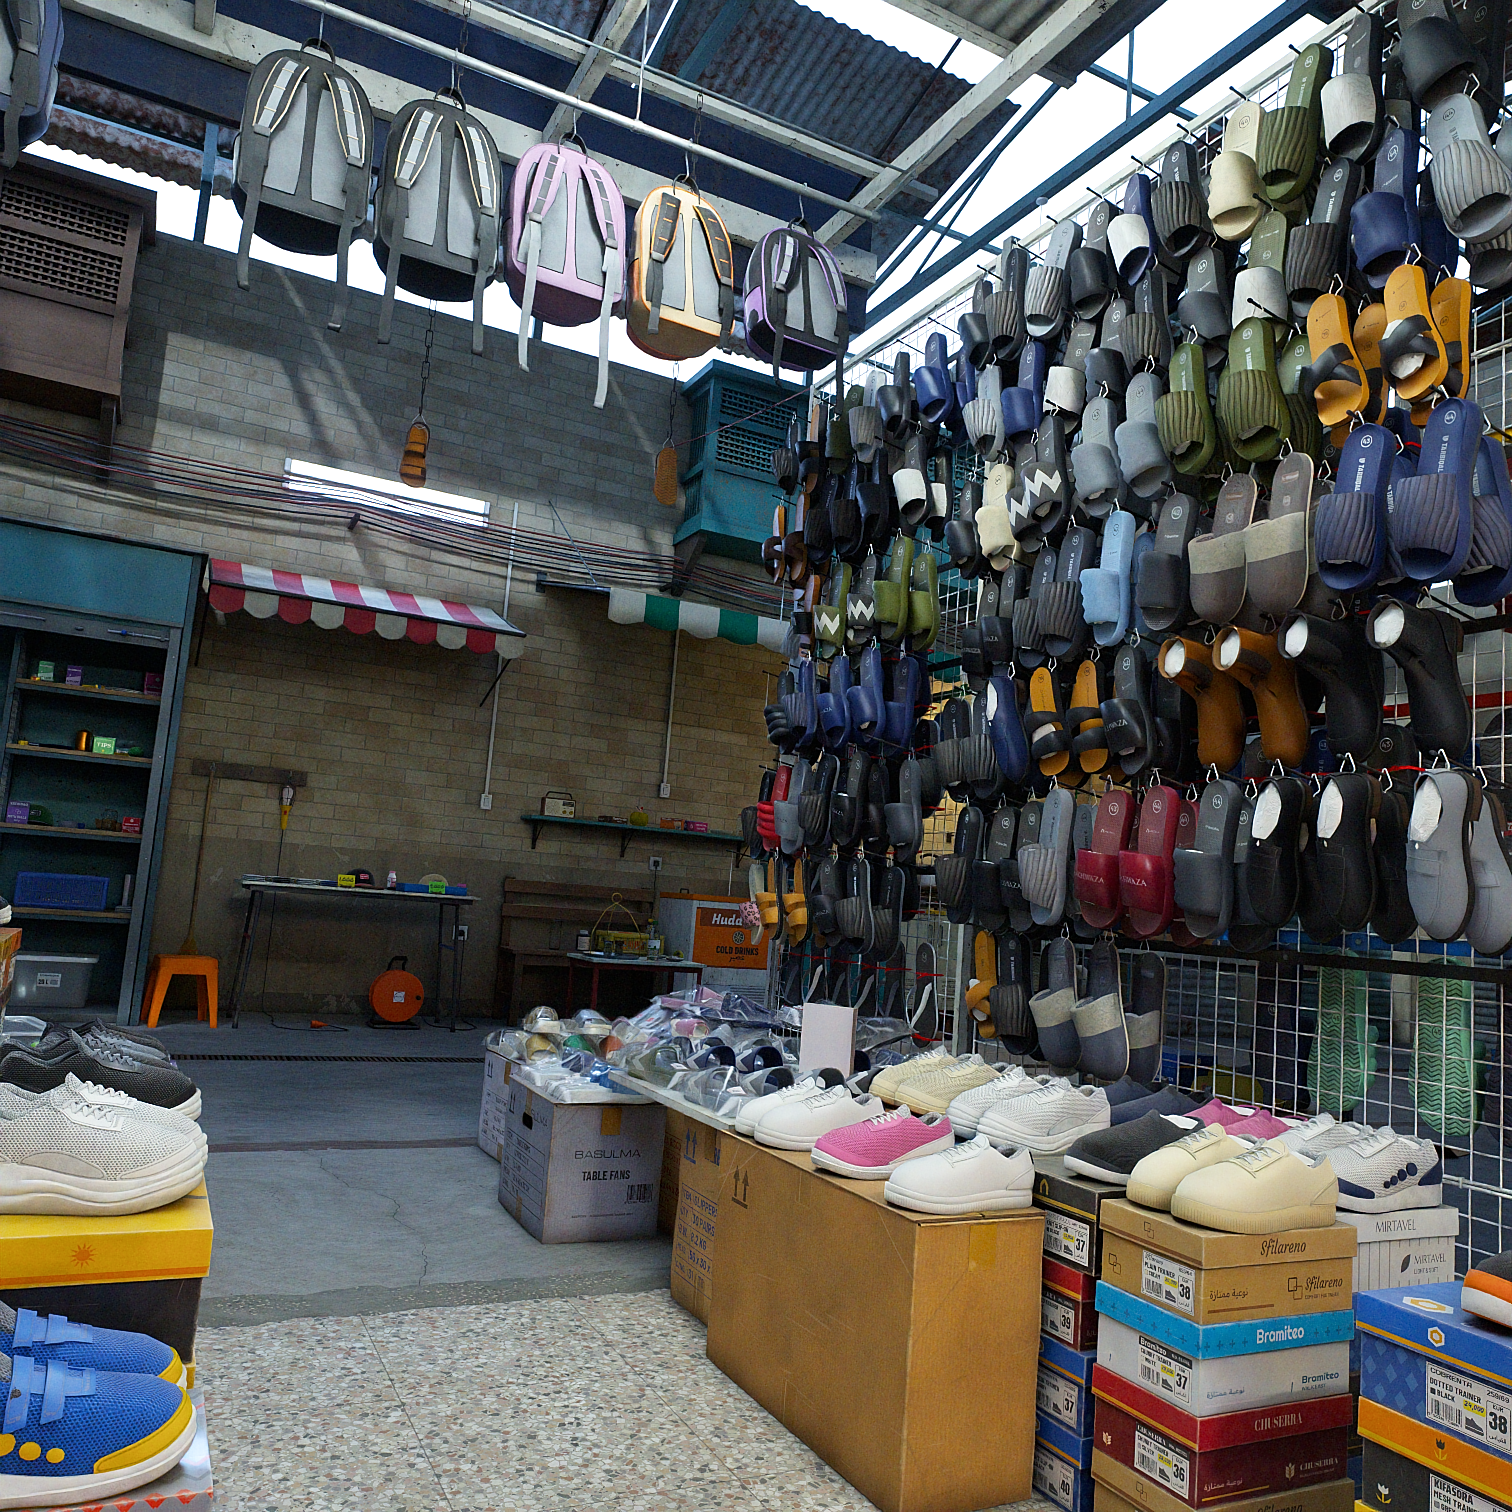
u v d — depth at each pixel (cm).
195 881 654.2
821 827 355.7
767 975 422.7
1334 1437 161.4
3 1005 197.4
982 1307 170.3
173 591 597.4
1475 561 193.8
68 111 653.6
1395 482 211.2
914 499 346.2
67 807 632.0
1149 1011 259.4
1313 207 245.3
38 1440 80.8
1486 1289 123.0
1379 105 221.7
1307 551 214.9
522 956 698.8
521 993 737.9
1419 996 213.9
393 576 720.5
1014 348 310.5
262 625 685.0
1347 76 223.1
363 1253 259.9
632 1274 258.3
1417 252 208.0
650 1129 289.9
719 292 312.2
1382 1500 129.1
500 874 737.2
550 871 751.7
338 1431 176.6
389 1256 259.2
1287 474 220.3
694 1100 243.8
